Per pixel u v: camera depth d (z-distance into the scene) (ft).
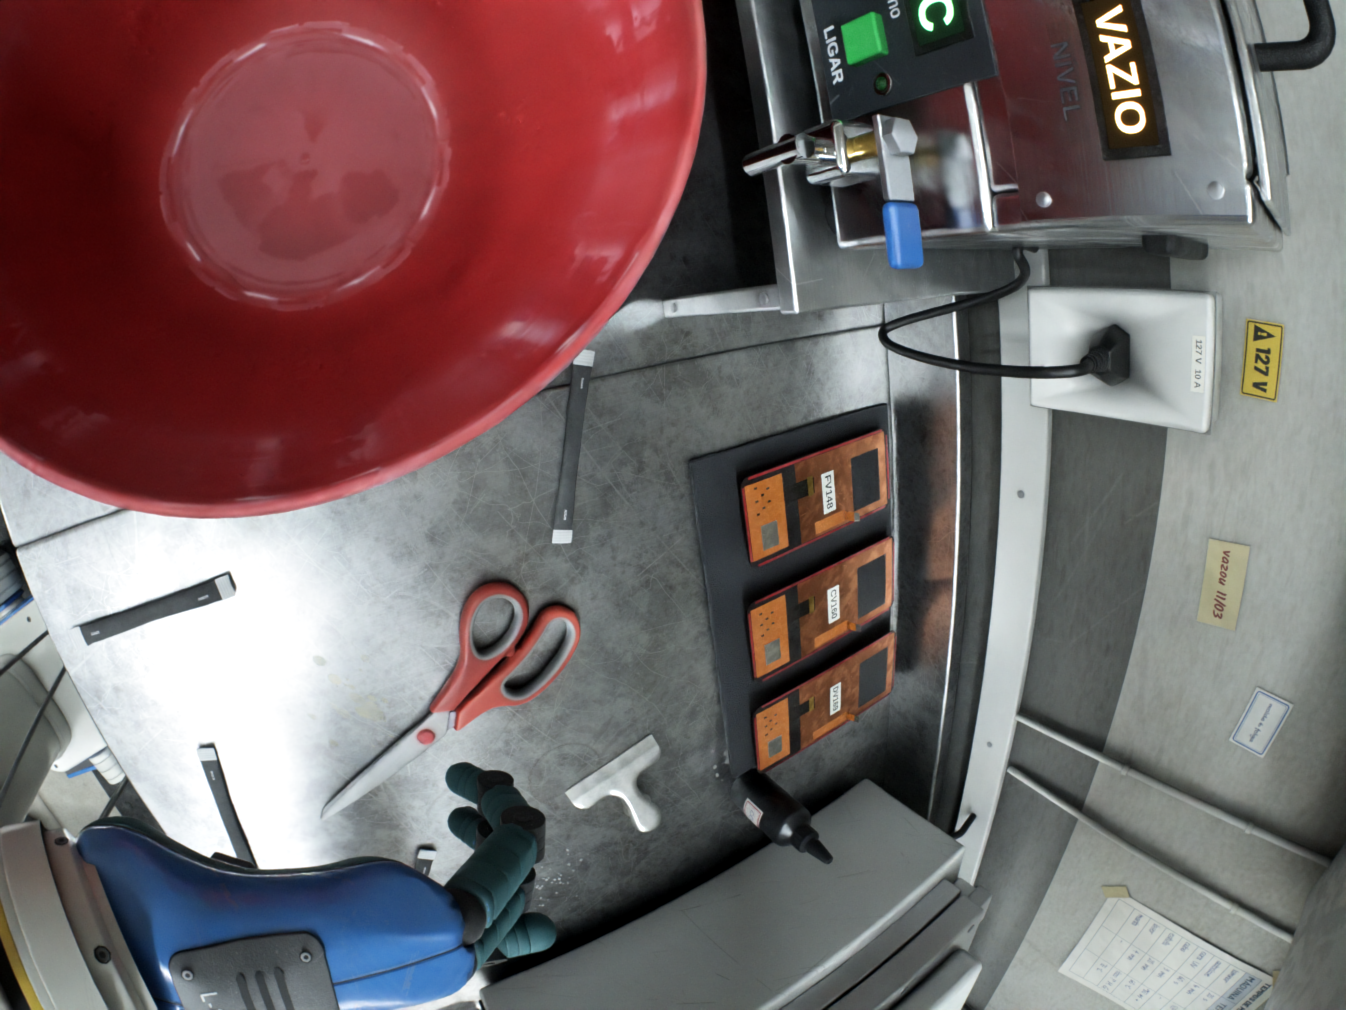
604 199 0.662
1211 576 0.919
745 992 1.120
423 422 0.553
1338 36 0.374
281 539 0.843
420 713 1.024
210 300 0.679
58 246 0.422
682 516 1.254
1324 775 0.660
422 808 1.053
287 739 0.886
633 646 1.252
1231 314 0.778
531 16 0.683
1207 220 0.349
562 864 1.268
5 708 1.235
